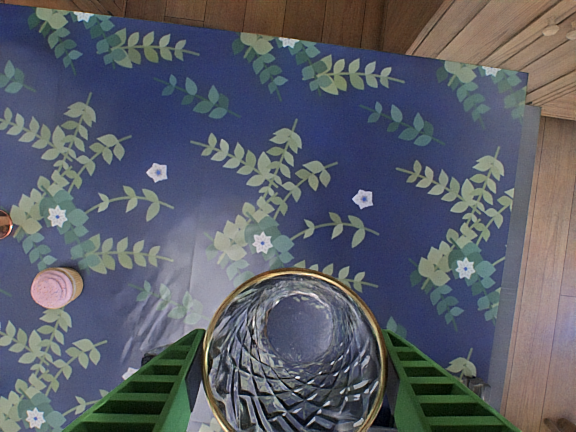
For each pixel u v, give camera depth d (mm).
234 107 513
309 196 516
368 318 146
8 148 510
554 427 1372
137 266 514
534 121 522
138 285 515
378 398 140
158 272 515
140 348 516
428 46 932
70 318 514
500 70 518
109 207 513
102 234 513
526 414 1428
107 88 510
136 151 512
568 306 1424
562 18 740
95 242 513
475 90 518
